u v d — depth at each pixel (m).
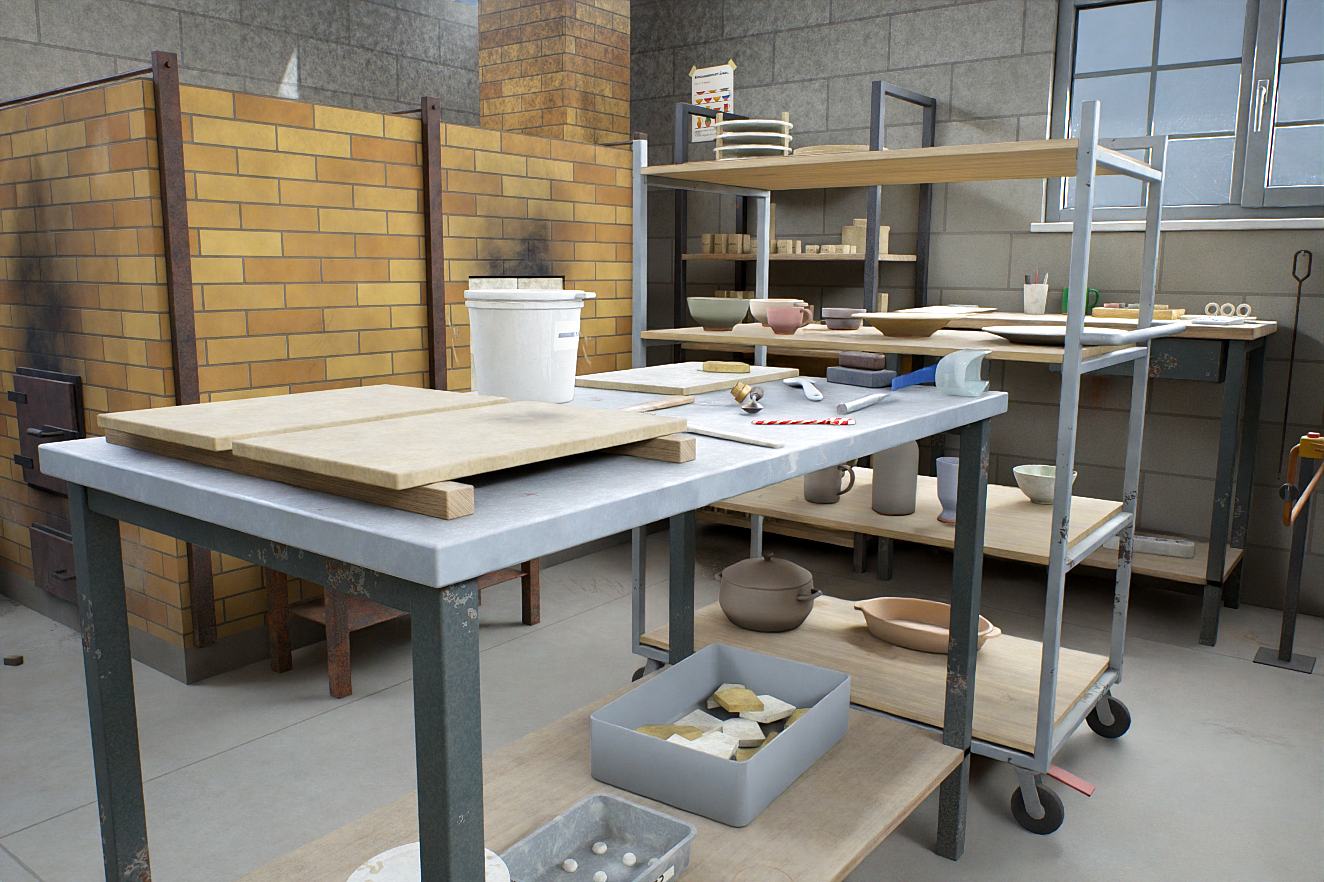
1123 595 2.298
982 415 1.657
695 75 4.325
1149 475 3.441
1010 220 3.611
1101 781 2.154
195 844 1.896
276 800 2.056
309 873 1.437
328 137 2.778
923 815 2.018
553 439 0.992
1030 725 2.004
